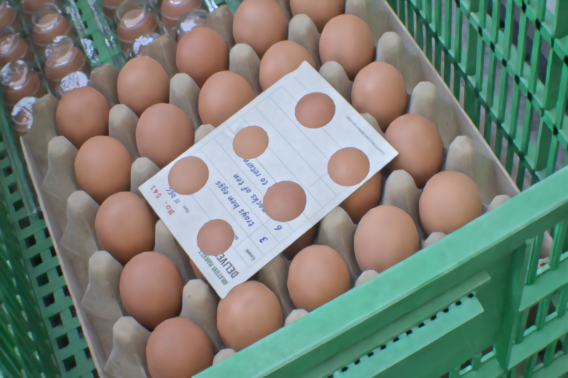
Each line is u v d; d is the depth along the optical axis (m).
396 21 0.711
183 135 0.644
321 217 0.589
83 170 0.631
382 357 0.461
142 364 0.576
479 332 0.510
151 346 0.555
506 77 0.674
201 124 0.678
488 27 0.683
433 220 0.586
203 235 0.588
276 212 0.591
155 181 0.618
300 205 0.593
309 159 0.613
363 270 0.592
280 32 0.689
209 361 0.562
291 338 0.402
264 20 0.679
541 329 0.554
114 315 0.609
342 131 0.621
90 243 0.631
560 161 0.957
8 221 0.793
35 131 0.691
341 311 0.406
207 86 0.652
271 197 0.596
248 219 0.594
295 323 0.405
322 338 0.400
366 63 0.672
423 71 0.692
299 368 0.415
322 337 0.400
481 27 0.679
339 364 0.427
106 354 0.616
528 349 0.549
